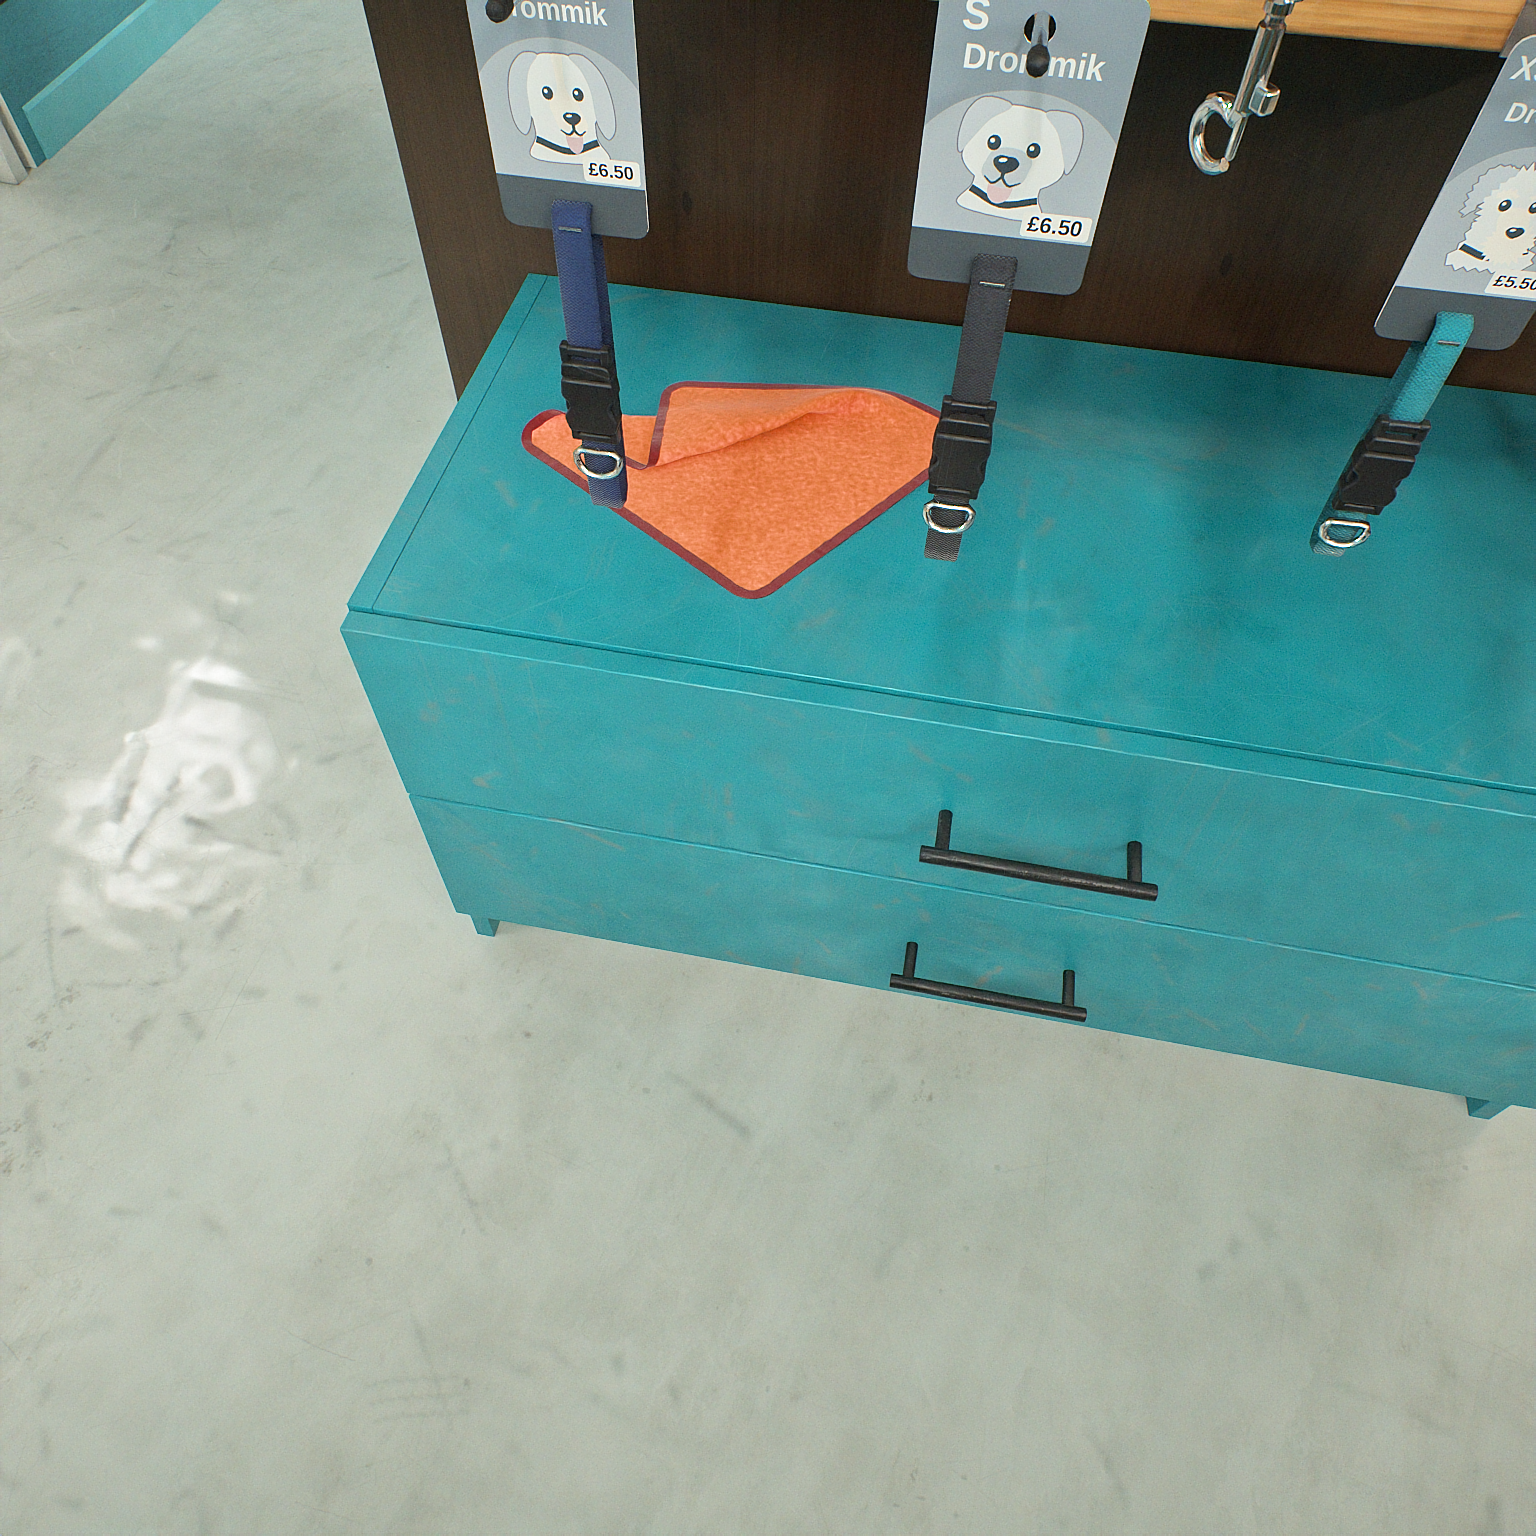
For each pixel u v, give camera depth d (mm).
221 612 1407
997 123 376
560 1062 1083
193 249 1861
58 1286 966
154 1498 881
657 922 1018
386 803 1249
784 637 765
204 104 2137
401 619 772
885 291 1028
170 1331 947
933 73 368
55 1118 1047
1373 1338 955
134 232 1887
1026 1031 1107
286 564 1456
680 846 907
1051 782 753
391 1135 1042
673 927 1020
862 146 932
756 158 956
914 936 950
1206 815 750
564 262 443
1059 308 1010
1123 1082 1079
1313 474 865
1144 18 345
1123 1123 1056
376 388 1662
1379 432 424
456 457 865
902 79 887
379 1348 942
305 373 1680
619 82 392
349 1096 1062
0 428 1600
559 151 416
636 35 898
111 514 1504
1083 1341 951
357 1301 962
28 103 1957
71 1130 1041
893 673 748
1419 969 848
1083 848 805
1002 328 426
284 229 1899
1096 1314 963
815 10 861
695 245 1027
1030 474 862
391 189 1975
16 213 1915
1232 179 899
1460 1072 958
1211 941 870
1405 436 425
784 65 895
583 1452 901
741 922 988
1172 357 947
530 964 1141
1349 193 892
